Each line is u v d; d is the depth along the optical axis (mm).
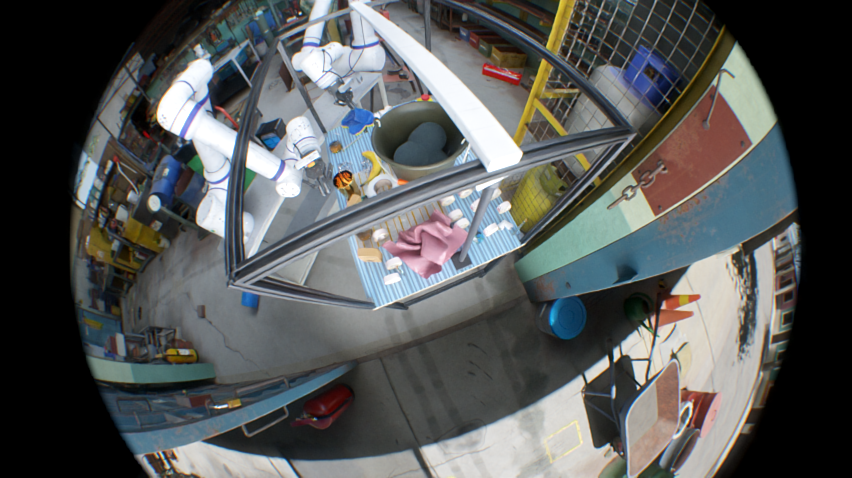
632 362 1276
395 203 192
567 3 332
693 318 1305
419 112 729
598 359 1319
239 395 557
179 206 1656
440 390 1316
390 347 1406
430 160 753
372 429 1221
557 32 466
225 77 2585
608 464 947
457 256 768
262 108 2263
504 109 2027
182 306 1436
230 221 193
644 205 435
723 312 1232
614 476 761
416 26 2855
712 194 207
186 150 887
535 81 705
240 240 199
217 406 280
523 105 2058
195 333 1360
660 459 560
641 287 1464
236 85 2359
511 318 1449
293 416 1216
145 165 998
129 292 1404
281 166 665
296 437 1154
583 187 397
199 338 1349
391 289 751
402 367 1366
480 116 202
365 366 1366
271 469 989
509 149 189
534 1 1396
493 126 198
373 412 1264
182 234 1708
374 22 313
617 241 588
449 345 1407
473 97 212
